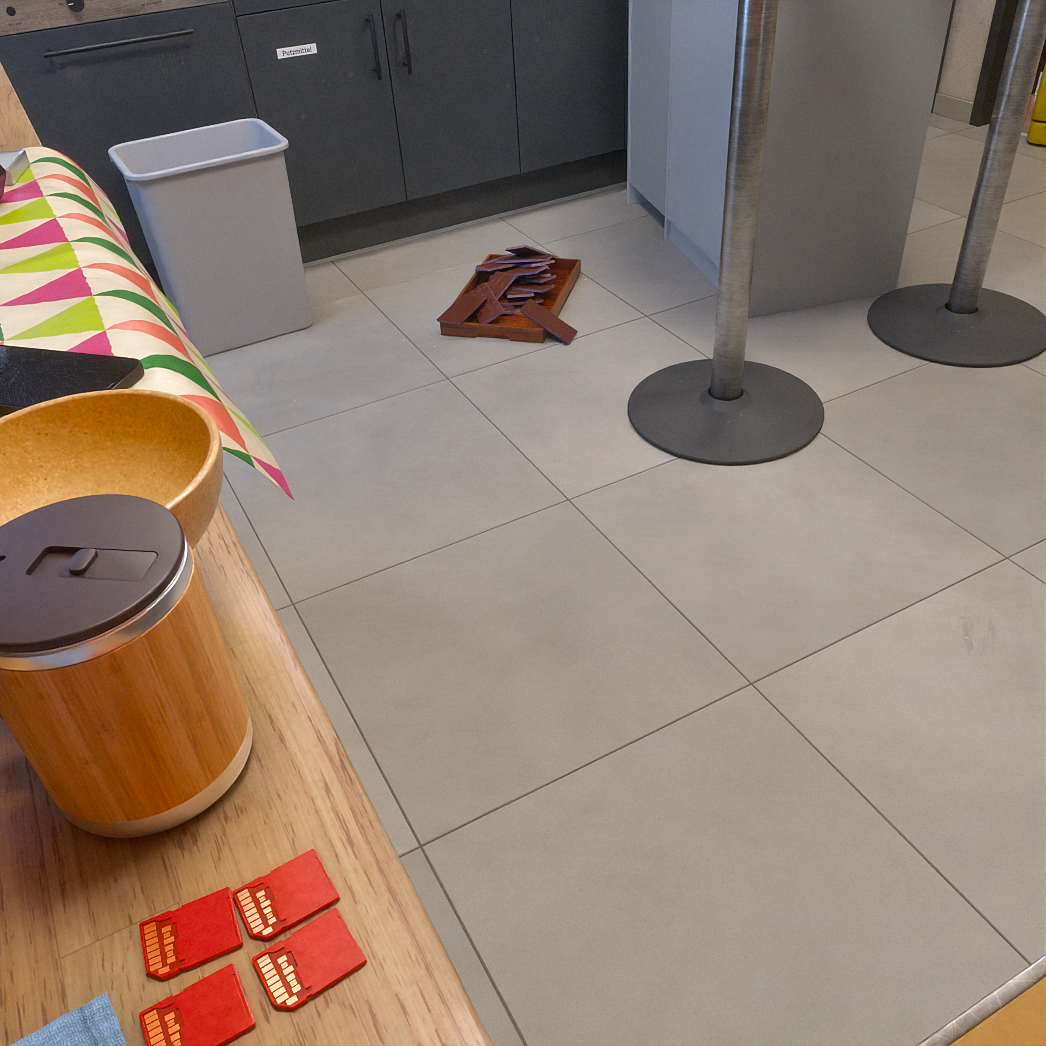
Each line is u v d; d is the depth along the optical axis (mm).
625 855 1375
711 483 2046
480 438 2227
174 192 2325
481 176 3089
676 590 1795
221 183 2367
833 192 2453
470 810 1447
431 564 1890
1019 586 1755
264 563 1920
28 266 808
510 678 1648
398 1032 311
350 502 2062
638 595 1790
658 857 1369
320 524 2008
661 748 1517
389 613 1789
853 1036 1169
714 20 2412
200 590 349
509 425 2263
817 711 1557
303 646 1734
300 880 352
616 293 2773
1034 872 1321
